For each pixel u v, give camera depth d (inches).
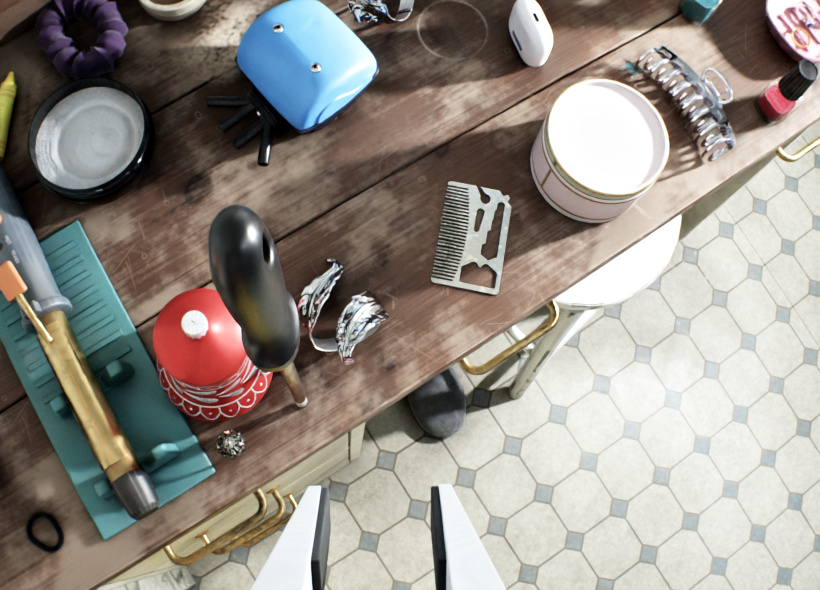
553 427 58.43
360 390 24.51
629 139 24.71
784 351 61.19
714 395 59.89
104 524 22.78
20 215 23.86
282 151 26.19
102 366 23.87
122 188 24.20
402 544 55.65
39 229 24.95
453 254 25.71
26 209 25.08
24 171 25.39
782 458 59.07
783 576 56.84
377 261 25.52
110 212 25.27
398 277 25.45
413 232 25.84
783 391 60.38
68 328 23.08
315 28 24.40
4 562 22.37
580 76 27.71
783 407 60.07
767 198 64.34
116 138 24.53
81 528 22.84
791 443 59.41
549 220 26.29
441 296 25.40
